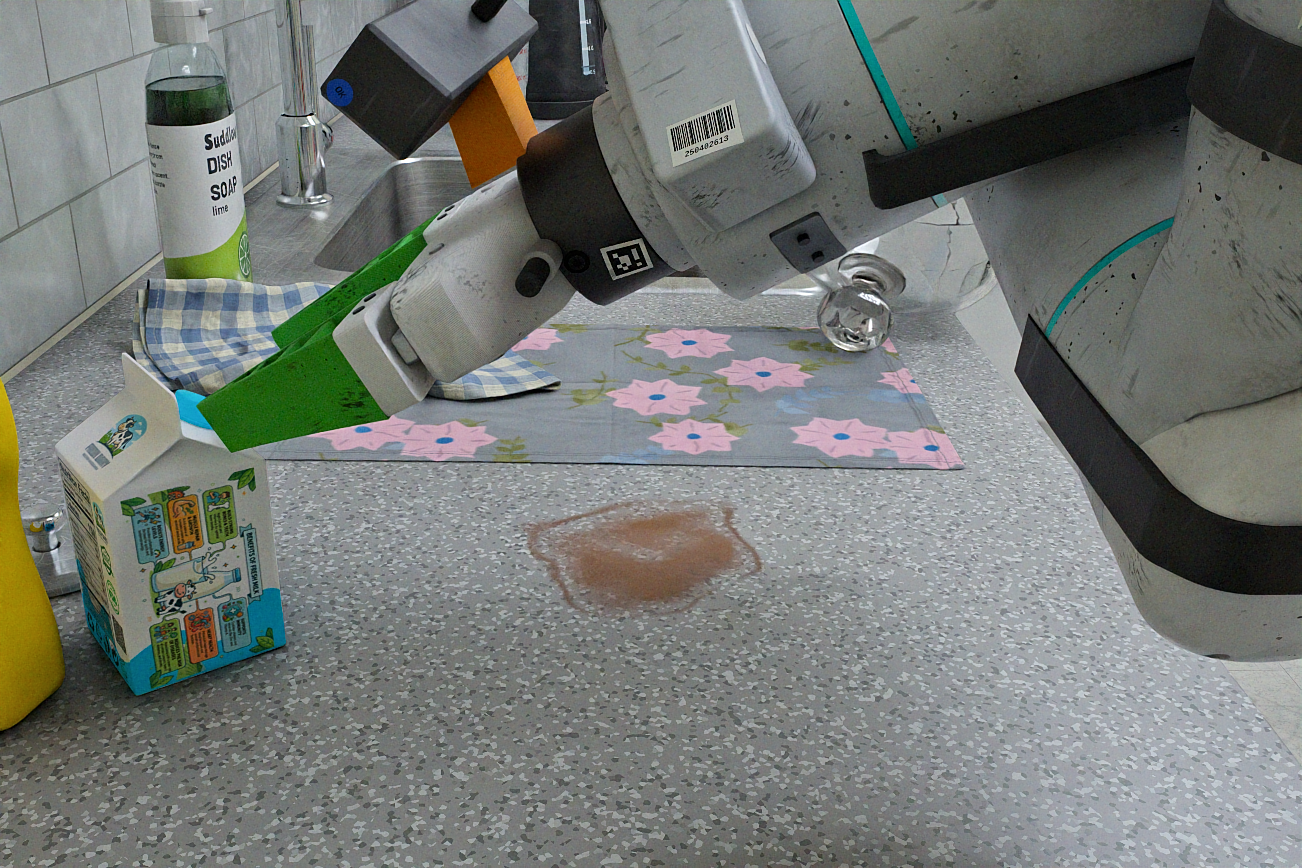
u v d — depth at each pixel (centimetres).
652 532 60.4
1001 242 41.5
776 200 35.6
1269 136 26.9
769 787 43.4
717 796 42.9
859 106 34.9
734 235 37.3
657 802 42.6
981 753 45.4
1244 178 28.2
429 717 46.7
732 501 63.7
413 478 65.4
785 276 39.8
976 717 47.4
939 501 64.3
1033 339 38.8
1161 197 35.9
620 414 73.7
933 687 49.1
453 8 39.9
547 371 80.0
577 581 56.0
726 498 64.0
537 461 67.5
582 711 47.2
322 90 35.1
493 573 56.5
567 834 41.1
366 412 39.4
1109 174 37.5
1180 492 31.4
